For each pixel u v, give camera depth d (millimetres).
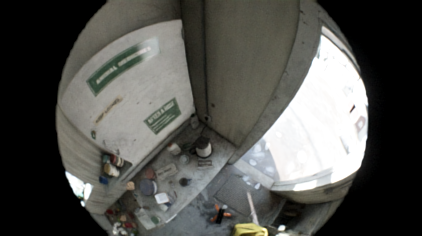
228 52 402
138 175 715
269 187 1284
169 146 742
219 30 337
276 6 112
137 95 302
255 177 1450
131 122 328
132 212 468
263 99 446
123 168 421
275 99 380
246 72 417
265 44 266
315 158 1412
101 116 191
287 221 589
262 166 1572
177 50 331
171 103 480
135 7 125
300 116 2327
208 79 632
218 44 401
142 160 763
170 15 310
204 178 768
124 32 197
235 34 312
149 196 596
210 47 442
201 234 762
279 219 700
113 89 203
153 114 417
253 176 1466
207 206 1160
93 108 150
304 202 630
